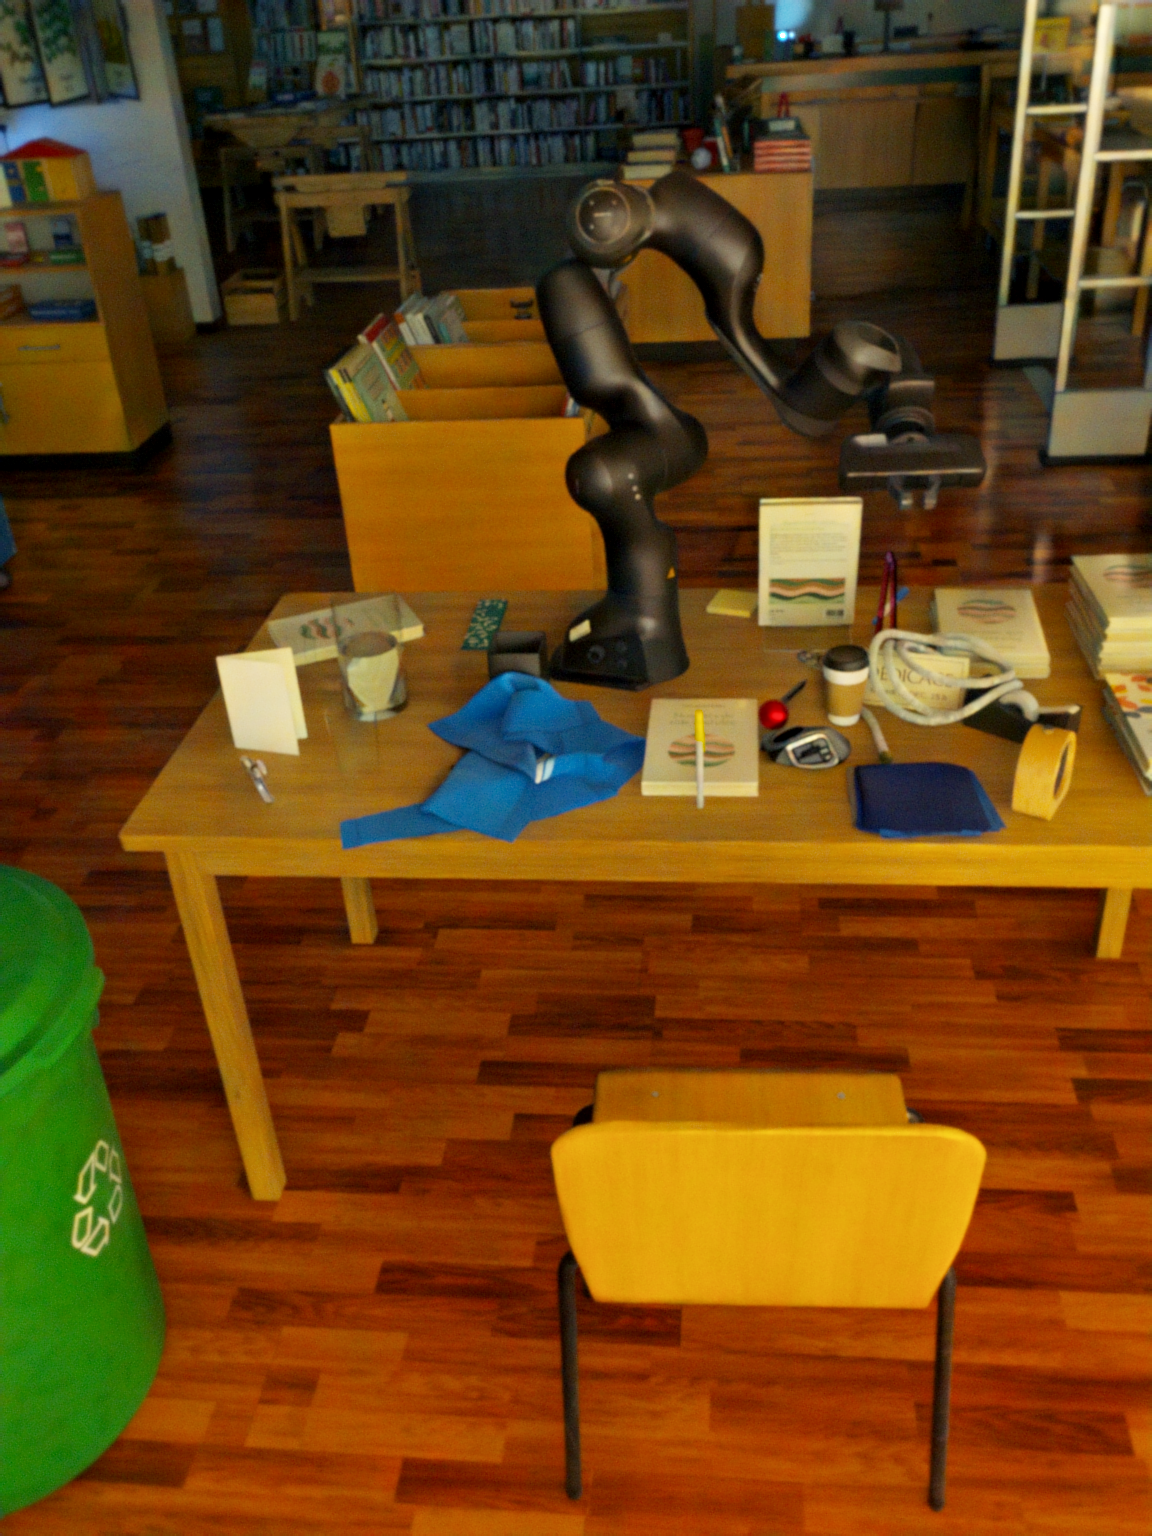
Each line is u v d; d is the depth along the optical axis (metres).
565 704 2.057
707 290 1.966
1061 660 2.137
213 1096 2.495
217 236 10.225
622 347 1.969
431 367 3.836
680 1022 2.592
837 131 9.671
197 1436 1.922
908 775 1.843
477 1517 1.801
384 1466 1.868
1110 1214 2.156
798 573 2.217
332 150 12.064
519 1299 2.085
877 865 1.823
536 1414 1.921
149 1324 1.961
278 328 7.594
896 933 2.781
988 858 1.738
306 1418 1.936
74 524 5.106
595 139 11.622
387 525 3.369
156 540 4.915
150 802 1.933
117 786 3.458
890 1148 1.248
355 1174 2.317
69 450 5.557
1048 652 2.163
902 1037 2.523
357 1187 2.292
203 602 4.416
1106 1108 2.346
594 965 2.750
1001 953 2.709
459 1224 2.214
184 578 4.597
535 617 2.385
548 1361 1.992
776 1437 1.871
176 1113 2.464
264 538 4.870
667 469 2.005
